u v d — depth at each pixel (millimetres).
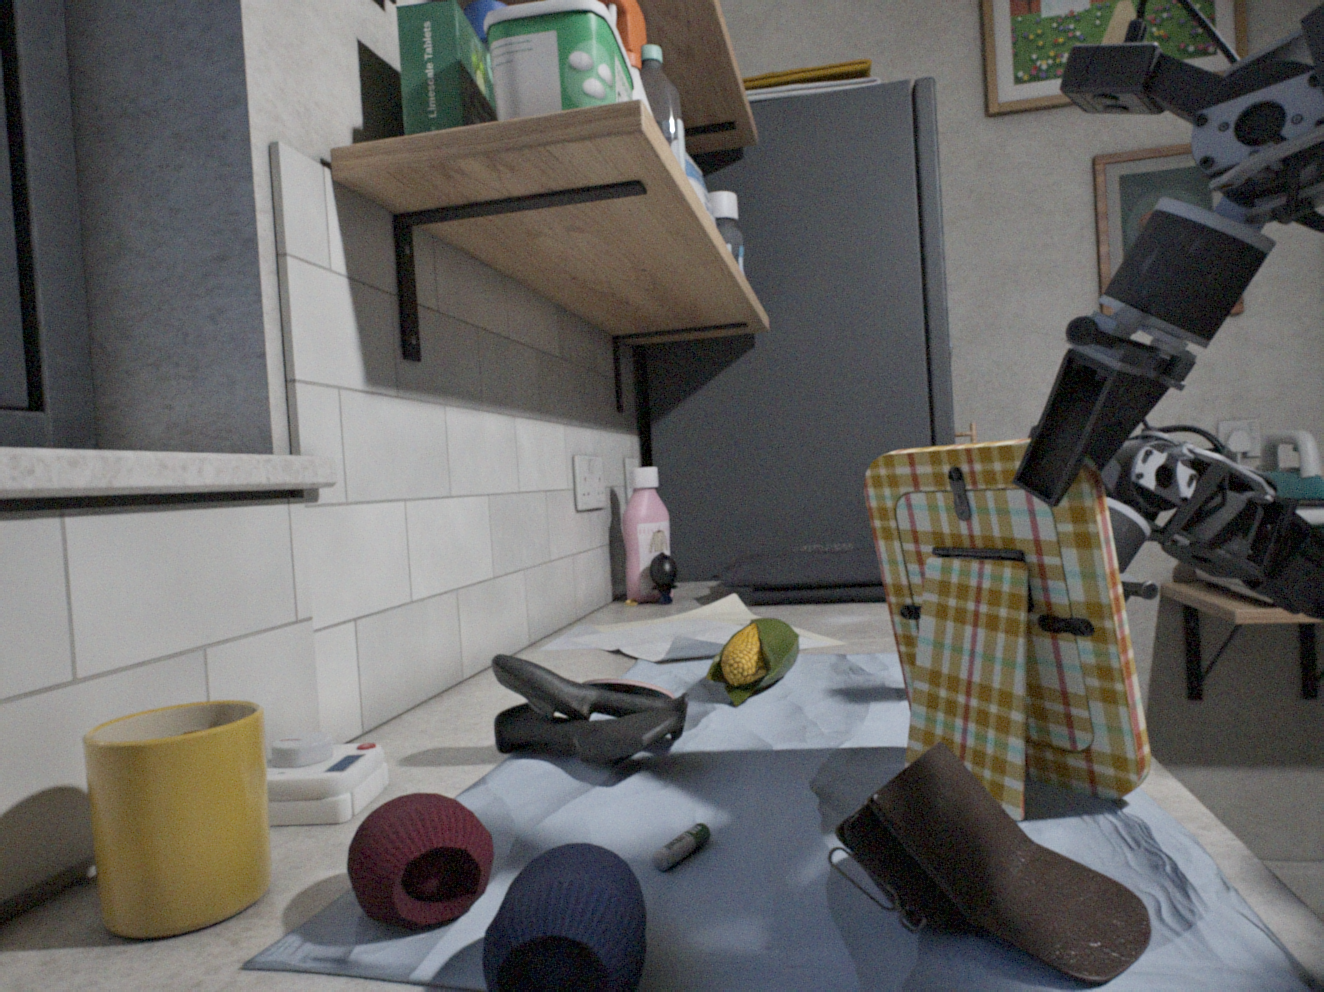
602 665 1004
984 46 2146
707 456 1792
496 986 322
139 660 536
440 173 770
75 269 709
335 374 758
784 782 579
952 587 545
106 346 716
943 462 543
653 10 1202
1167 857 435
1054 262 2137
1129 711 484
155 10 696
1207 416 2077
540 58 766
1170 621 2108
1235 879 414
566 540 1328
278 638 664
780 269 1749
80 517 501
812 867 451
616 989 322
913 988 339
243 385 690
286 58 732
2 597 453
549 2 758
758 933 388
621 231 980
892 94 1693
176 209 698
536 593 1193
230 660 613
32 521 472
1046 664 521
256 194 684
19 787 456
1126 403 481
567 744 649
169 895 419
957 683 533
